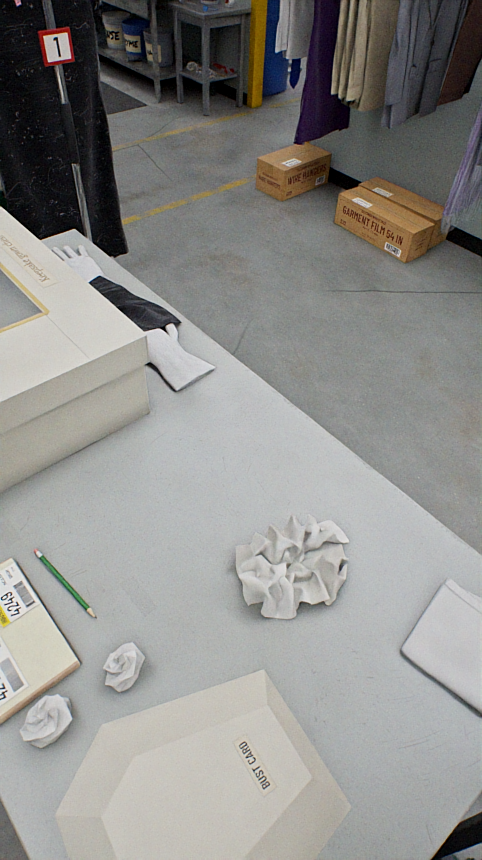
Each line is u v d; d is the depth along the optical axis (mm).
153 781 688
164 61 4843
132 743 726
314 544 933
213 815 670
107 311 1059
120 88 5059
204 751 717
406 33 2512
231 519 999
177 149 4195
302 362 2609
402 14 2455
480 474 2196
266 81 4987
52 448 1039
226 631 862
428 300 2984
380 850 685
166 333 1322
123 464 1074
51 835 684
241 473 1069
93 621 865
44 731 726
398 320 2855
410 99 2848
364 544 974
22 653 812
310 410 2399
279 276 3088
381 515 1016
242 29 4426
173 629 861
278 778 704
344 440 2291
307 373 2558
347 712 790
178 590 904
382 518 1012
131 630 858
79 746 750
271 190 3707
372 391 2493
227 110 4782
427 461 2231
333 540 952
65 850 674
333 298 2965
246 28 4490
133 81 5201
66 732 760
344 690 810
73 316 1045
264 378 2525
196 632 859
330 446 1123
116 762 712
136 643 845
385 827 701
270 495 1037
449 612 883
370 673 827
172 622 868
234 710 760
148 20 4985
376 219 3247
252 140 4362
